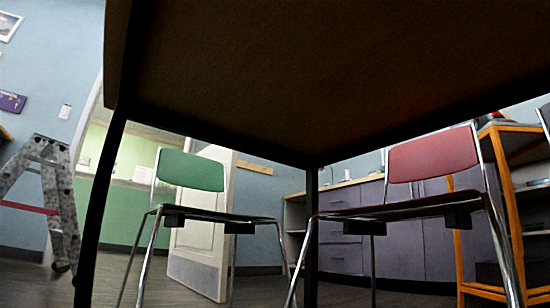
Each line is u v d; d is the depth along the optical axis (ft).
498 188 3.650
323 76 1.679
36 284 2.834
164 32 1.294
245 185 8.266
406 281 4.836
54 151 3.316
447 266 4.047
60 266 3.943
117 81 1.735
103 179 1.730
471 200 1.235
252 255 7.758
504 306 2.801
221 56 1.514
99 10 6.203
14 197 4.095
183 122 2.314
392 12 1.104
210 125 2.492
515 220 2.116
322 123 2.363
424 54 1.359
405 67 1.500
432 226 4.518
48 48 5.092
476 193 1.287
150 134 17.977
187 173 3.708
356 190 6.409
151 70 1.631
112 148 1.826
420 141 2.942
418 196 4.937
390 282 5.142
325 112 2.160
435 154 2.671
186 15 1.185
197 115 2.291
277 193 9.044
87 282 1.467
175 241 5.997
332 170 8.895
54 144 3.323
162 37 1.331
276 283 6.323
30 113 4.628
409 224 4.956
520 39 1.070
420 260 4.534
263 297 4.575
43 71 4.953
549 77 1.251
